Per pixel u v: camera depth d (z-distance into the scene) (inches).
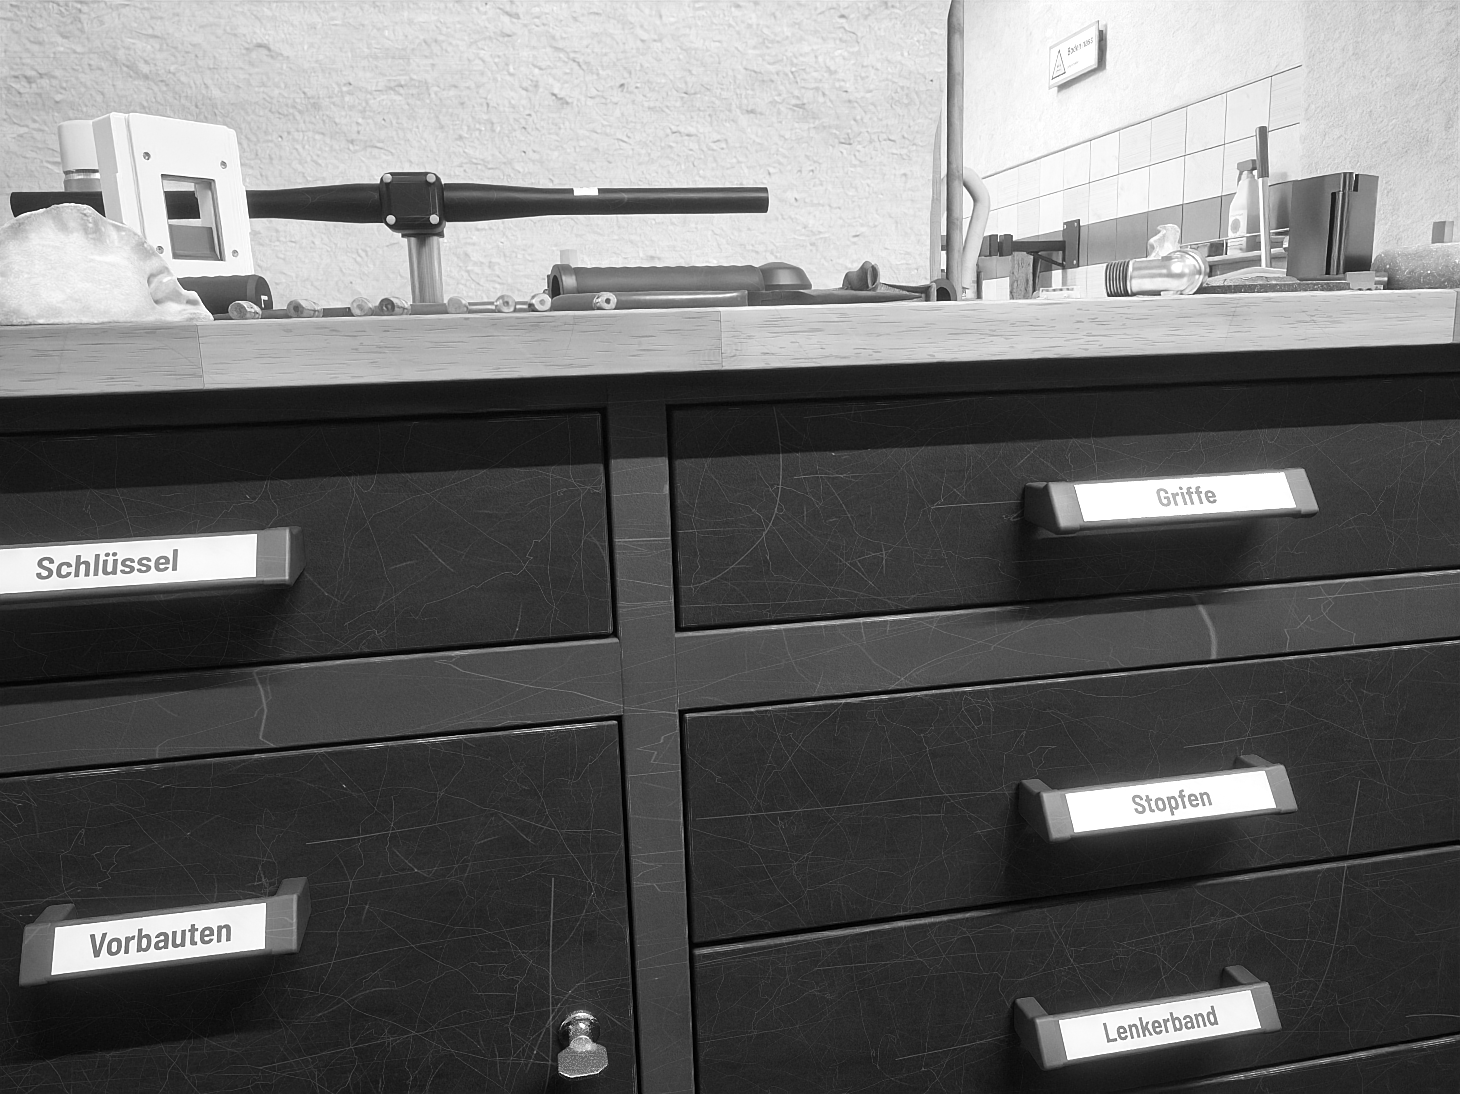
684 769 23.04
